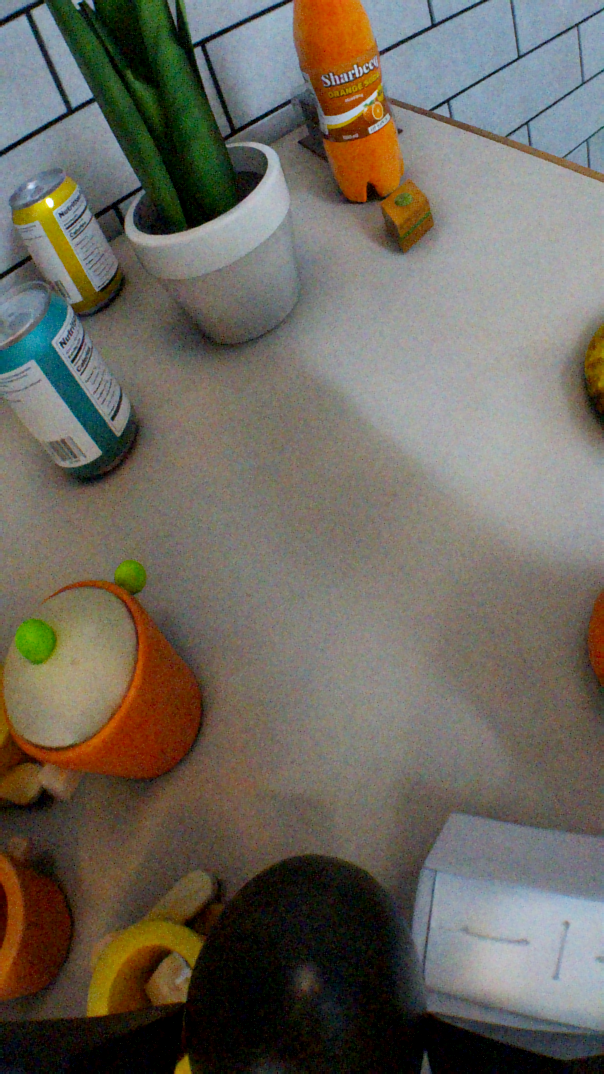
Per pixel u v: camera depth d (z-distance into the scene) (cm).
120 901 17.0
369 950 9.4
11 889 14.7
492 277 42.4
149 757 19.5
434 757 20.3
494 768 19.5
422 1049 8.7
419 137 61.2
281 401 38.0
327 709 22.7
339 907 10.2
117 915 16.6
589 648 20.0
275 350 41.9
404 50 77.0
